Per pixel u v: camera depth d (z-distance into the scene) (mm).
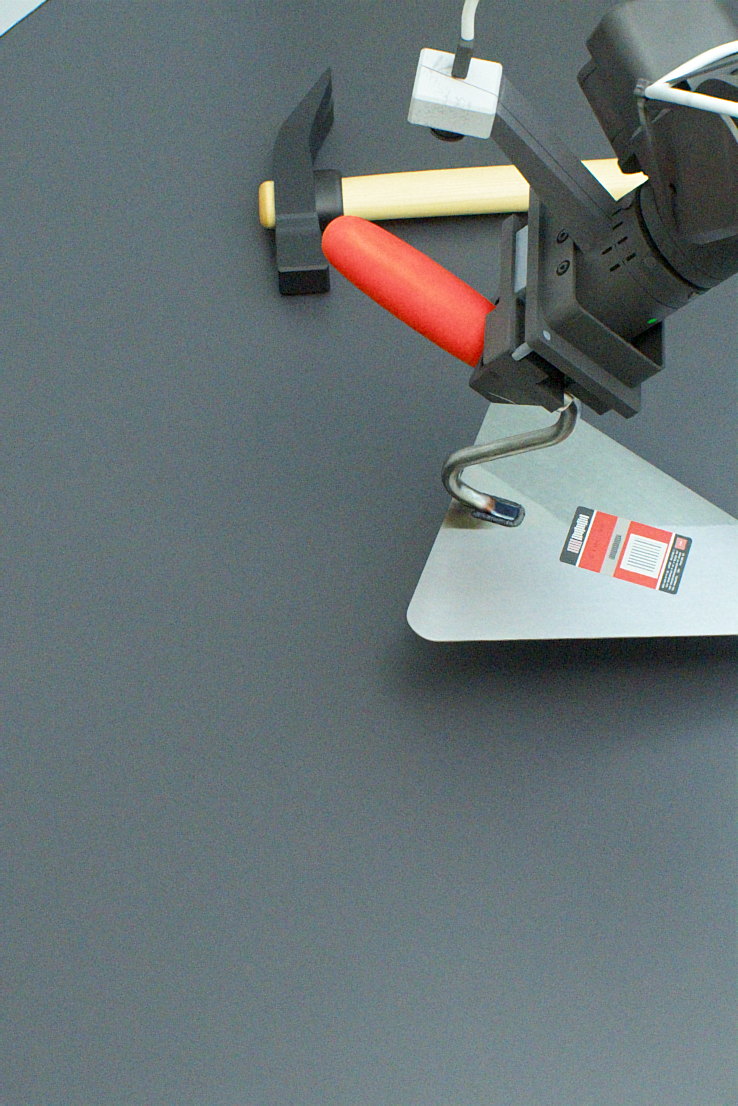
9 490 1277
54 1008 1058
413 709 1162
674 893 1082
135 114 1493
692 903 1078
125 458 1288
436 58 988
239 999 1056
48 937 1084
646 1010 1042
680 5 981
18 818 1130
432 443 1284
